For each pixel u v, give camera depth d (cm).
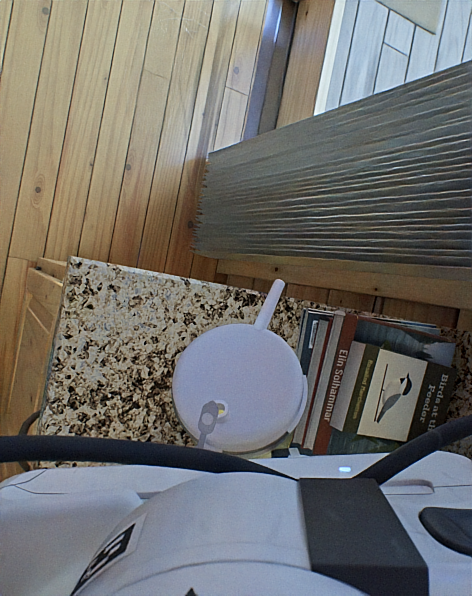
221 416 24.3
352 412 63.9
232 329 28.0
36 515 15.4
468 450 76.0
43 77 132.0
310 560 8.3
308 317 67.9
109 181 143.4
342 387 65.3
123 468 21.7
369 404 65.2
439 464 20.2
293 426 25.8
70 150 137.4
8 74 128.1
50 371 54.7
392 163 83.8
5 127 129.2
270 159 119.6
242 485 11.5
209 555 8.3
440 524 11.0
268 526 9.4
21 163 132.0
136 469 21.5
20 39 128.5
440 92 76.6
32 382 90.6
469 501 16.3
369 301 104.2
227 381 26.2
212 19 152.4
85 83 137.2
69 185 138.4
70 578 15.3
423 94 81.4
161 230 152.6
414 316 91.8
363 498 11.0
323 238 101.5
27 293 119.5
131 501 15.6
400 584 7.9
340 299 110.6
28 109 131.3
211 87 154.9
